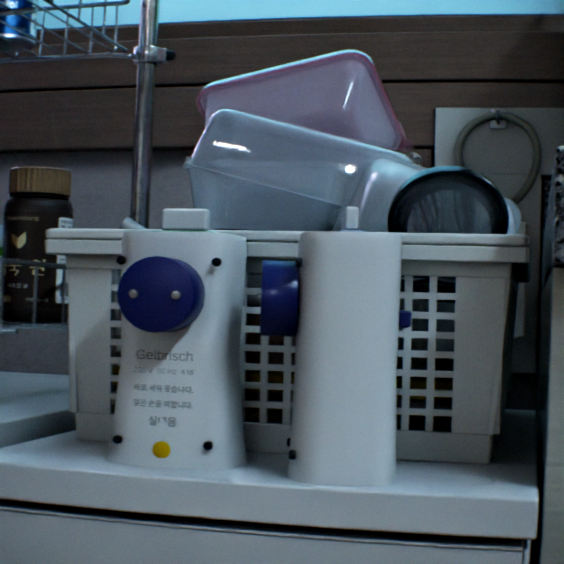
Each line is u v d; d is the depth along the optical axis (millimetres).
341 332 441
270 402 528
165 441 468
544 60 991
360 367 442
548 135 978
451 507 417
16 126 1106
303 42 1044
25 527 461
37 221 750
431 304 509
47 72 1105
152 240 474
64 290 735
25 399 666
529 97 990
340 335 441
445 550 420
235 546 439
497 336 502
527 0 1031
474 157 993
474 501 415
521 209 981
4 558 463
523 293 964
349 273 441
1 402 639
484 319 503
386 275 443
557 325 434
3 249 761
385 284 443
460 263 505
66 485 454
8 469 461
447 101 1007
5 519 463
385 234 444
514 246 493
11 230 754
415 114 1013
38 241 750
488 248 494
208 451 466
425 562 422
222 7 1101
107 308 546
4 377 846
